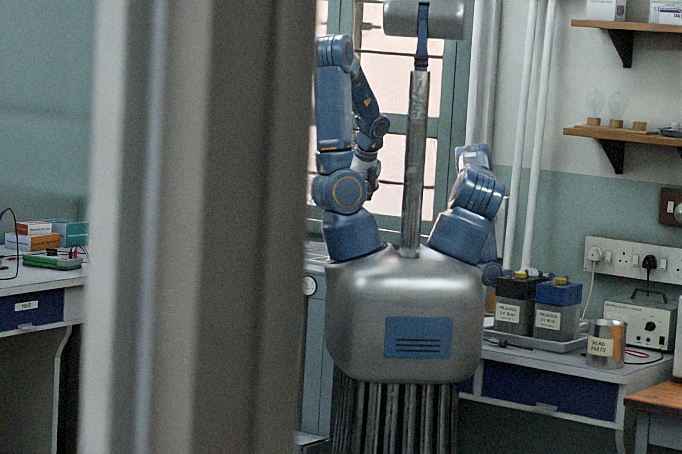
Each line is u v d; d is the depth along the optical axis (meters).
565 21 4.945
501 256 5.075
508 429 5.151
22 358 5.350
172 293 1.465
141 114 1.462
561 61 4.962
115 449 1.486
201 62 1.429
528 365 4.401
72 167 1.489
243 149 1.478
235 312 1.497
